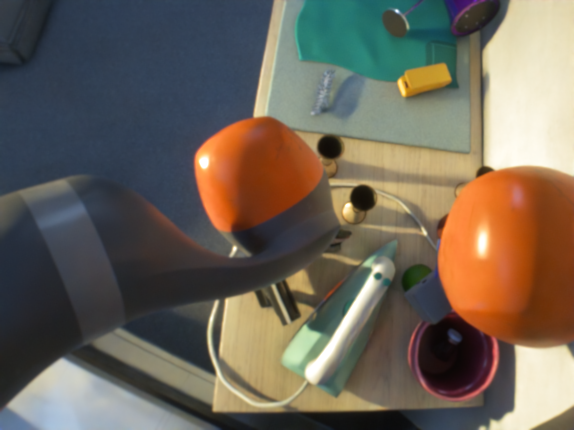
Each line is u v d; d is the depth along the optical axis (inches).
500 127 34.77
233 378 27.02
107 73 60.77
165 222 14.47
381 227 32.91
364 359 29.88
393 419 60.19
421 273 30.78
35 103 56.47
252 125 17.11
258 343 28.07
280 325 28.81
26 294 10.95
